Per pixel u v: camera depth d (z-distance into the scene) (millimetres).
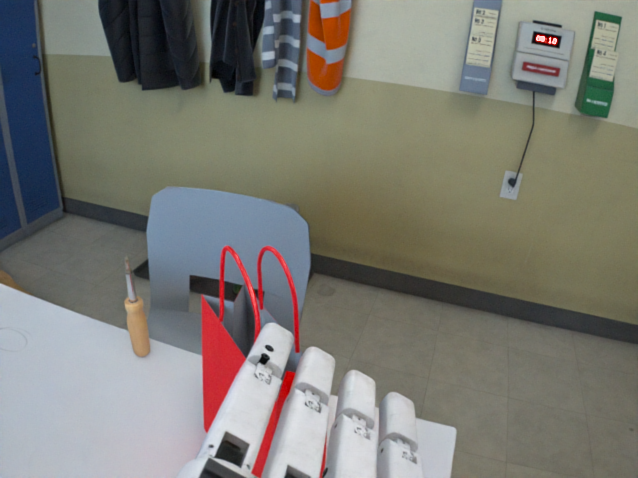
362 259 2258
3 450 546
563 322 2067
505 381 1765
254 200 1082
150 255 1162
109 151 2453
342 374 1757
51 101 2434
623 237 1820
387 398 198
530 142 1789
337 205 2175
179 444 599
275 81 1946
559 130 1732
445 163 1936
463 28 1685
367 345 1912
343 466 142
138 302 692
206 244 1142
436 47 1747
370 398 186
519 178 1859
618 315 1969
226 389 509
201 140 2247
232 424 133
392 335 1978
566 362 1872
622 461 1419
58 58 2297
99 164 2514
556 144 1759
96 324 796
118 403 648
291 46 1890
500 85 1733
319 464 138
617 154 1694
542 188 1850
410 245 2149
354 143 2021
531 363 1861
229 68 1935
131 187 2511
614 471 1384
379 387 1709
